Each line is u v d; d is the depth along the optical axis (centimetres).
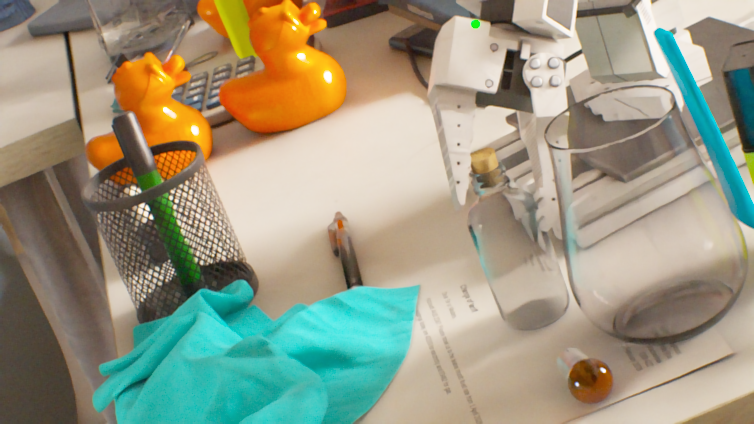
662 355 94.7
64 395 150.4
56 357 151.8
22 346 144.1
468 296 108.0
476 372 99.8
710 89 113.1
